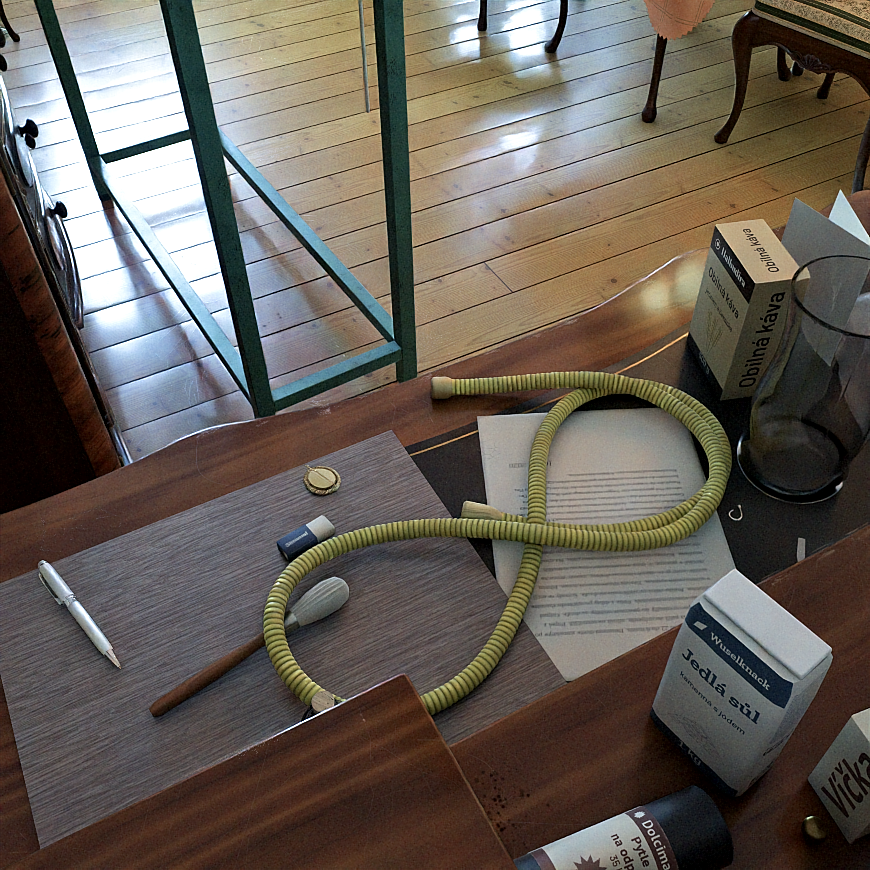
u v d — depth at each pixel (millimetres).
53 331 1207
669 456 886
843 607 687
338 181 2633
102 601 780
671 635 672
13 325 1164
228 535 826
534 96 2967
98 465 1385
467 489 861
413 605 773
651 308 1040
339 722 504
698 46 3201
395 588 785
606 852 522
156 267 2363
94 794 667
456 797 475
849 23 2288
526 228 2463
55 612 773
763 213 2498
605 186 2599
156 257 2162
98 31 3342
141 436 1955
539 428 888
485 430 913
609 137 2784
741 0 3464
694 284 1069
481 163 2691
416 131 2822
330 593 751
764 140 2761
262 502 852
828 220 898
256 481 872
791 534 821
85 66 3152
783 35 2430
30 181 1803
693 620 526
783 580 702
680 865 524
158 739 695
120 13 3450
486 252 2391
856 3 2317
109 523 839
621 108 2906
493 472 875
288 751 493
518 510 843
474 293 2275
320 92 3003
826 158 2687
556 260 2364
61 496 860
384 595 781
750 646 502
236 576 796
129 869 453
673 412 895
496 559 806
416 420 925
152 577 796
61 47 2261
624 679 648
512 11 3420
